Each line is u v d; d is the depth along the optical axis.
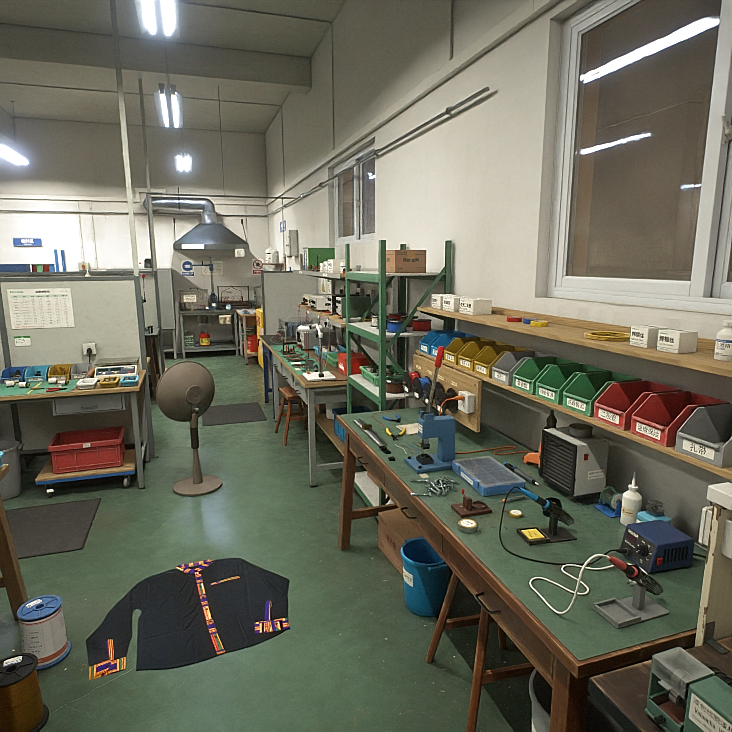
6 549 2.373
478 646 1.820
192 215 9.325
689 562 1.472
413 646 2.292
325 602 2.590
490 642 2.314
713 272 1.657
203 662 2.207
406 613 2.507
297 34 5.311
